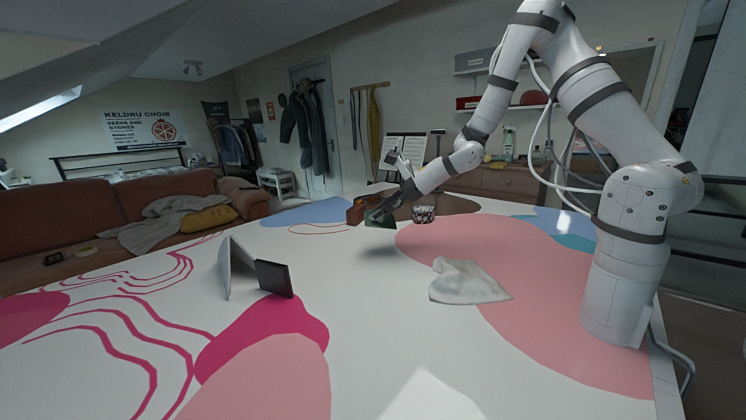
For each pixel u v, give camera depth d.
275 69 3.980
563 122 1.870
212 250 0.904
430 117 2.533
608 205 0.434
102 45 1.522
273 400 0.402
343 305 0.602
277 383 0.428
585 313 0.500
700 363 1.289
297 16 1.976
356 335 0.516
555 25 0.524
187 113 4.478
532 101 1.787
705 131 1.645
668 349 0.449
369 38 2.729
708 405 1.107
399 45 2.530
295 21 2.070
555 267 0.711
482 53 1.871
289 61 3.704
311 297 0.635
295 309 0.597
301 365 0.458
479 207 1.203
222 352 0.492
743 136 1.555
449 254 0.804
